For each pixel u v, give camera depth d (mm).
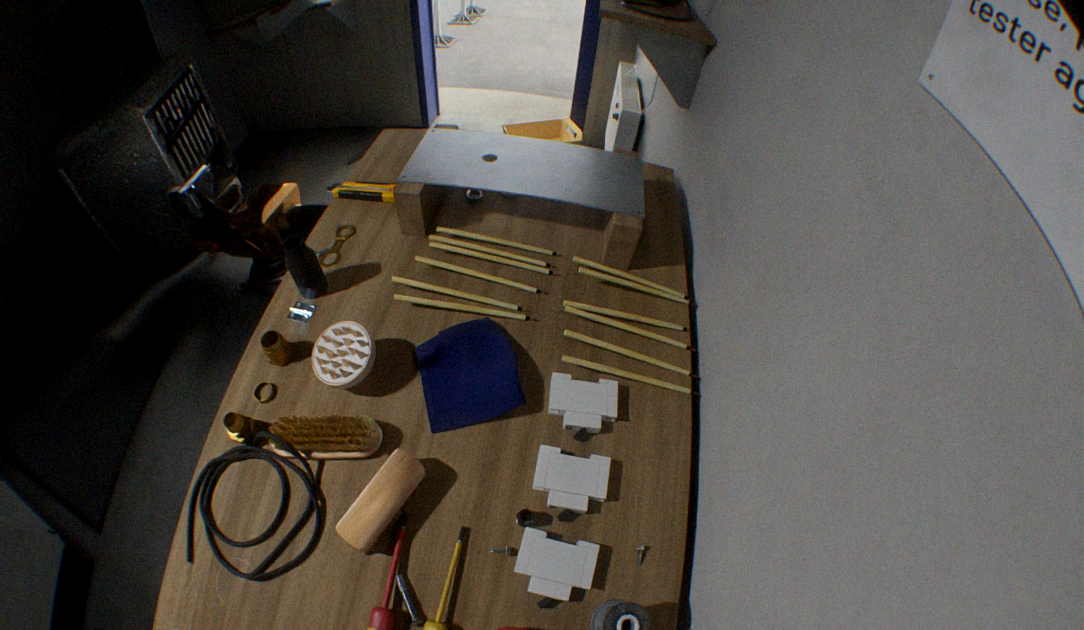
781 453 334
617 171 610
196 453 1395
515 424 525
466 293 588
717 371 516
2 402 1442
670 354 573
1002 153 74
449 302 577
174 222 1635
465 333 555
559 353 569
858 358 239
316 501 468
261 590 428
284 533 459
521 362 562
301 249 526
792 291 345
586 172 604
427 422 524
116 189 1304
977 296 121
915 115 144
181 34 1344
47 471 1297
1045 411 71
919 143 149
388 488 452
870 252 224
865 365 231
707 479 488
